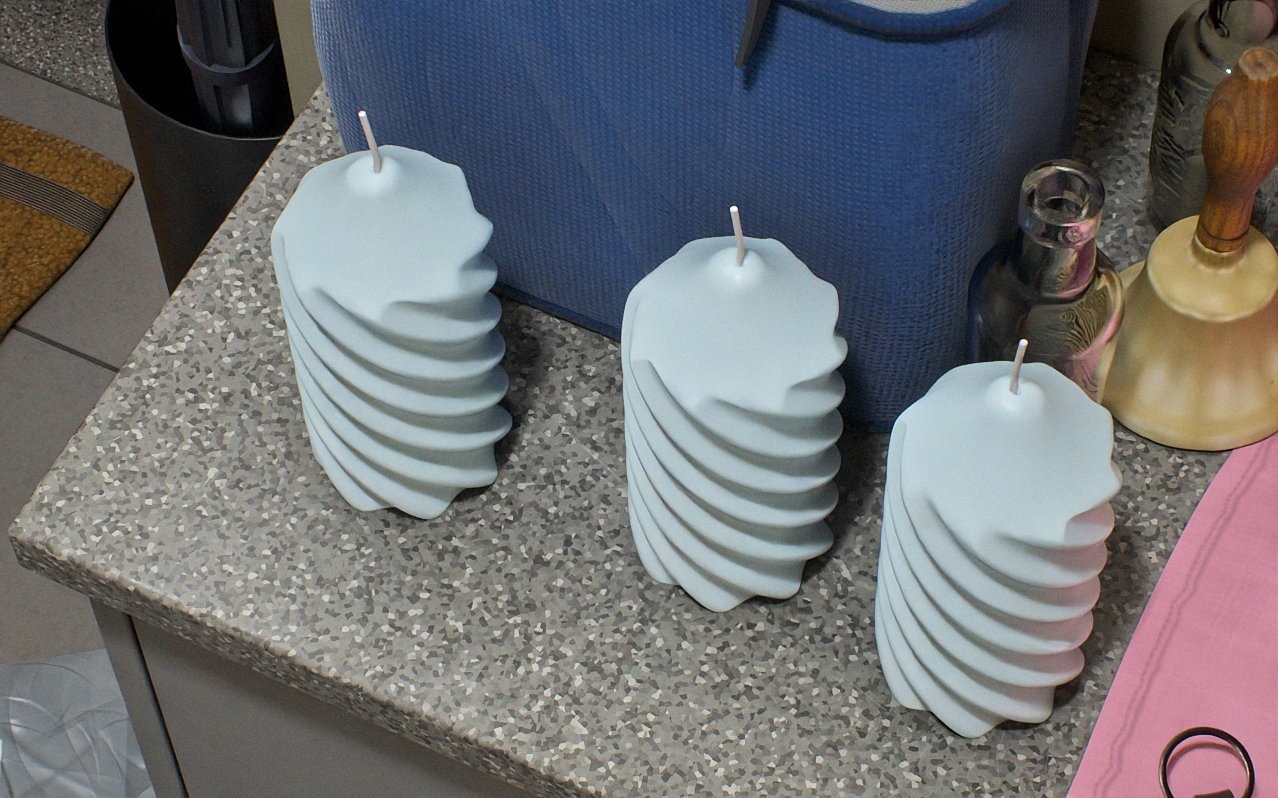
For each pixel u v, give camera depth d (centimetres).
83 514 108.2
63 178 217.6
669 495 100.5
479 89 102.9
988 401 91.7
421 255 97.4
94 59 224.6
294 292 99.4
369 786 115.2
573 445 109.2
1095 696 103.5
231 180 165.5
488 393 104.6
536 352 111.4
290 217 98.9
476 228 98.8
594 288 109.6
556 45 98.8
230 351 111.7
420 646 105.1
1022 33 94.6
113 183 217.3
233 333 112.1
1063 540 92.5
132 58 173.0
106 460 109.4
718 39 94.8
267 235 114.4
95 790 169.0
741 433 96.2
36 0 227.7
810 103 95.2
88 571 107.2
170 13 175.2
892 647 101.0
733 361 94.9
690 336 95.1
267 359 111.5
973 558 93.9
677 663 104.5
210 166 164.9
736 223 92.5
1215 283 105.1
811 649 104.7
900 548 97.1
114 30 168.7
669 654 104.7
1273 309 106.3
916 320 102.7
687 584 104.5
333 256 97.4
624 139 101.0
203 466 109.1
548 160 104.3
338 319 98.3
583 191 104.9
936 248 99.9
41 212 216.1
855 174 97.0
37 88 223.3
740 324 94.5
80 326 212.0
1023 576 93.6
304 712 112.4
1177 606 105.1
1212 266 104.9
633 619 105.4
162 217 173.3
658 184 102.2
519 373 110.9
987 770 102.1
